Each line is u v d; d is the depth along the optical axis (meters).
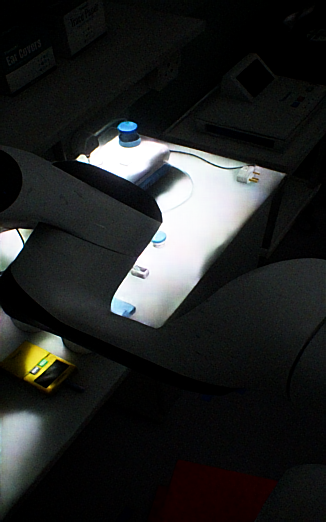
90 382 1.053
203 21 1.158
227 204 1.373
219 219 1.338
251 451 1.815
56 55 1.069
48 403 1.026
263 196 1.389
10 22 0.971
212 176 1.445
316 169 2.145
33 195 0.435
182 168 1.470
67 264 0.464
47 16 0.996
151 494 1.732
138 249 0.488
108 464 1.798
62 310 0.457
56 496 1.735
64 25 0.998
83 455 1.820
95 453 1.824
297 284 0.318
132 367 0.400
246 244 1.540
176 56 1.168
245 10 2.036
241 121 1.670
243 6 2.004
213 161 1.486
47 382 1.027
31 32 0.944
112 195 0.459
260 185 1.417
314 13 2.131
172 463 1.795
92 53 1.079
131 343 0.401
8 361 1.060
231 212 1.353
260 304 0.323
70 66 1.048
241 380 0.345
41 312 0.464
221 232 1.309
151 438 1.853
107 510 1.703
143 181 1.372
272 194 1.412
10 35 0.938
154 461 1.801
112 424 1.890
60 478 1.772
